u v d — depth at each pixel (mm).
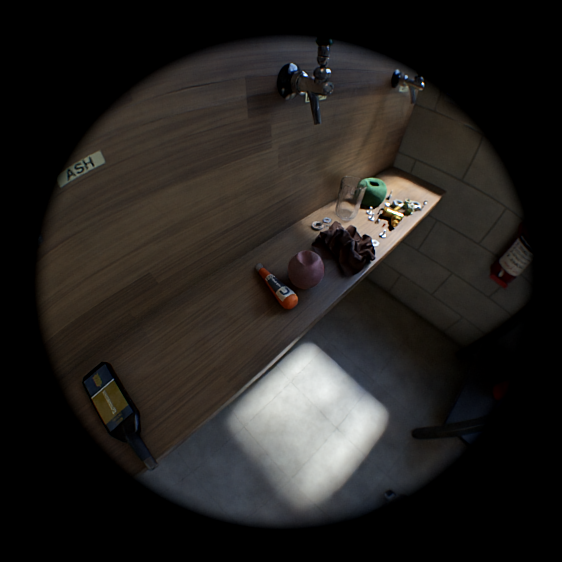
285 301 405
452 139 698
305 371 1117
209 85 243
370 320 1296
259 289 456
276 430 953
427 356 1161
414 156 843
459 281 999
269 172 412
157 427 301
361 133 538
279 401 1029
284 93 317
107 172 227
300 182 495
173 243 359
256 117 319
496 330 896
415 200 673
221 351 377
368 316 1312
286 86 308
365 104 473
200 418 313
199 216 364
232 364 364
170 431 299
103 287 310
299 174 476
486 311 960
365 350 1186
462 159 713
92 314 320
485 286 906
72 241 240
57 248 229
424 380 1083
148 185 273
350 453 894
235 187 379
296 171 463
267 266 494
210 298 441
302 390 1061
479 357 903
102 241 271
